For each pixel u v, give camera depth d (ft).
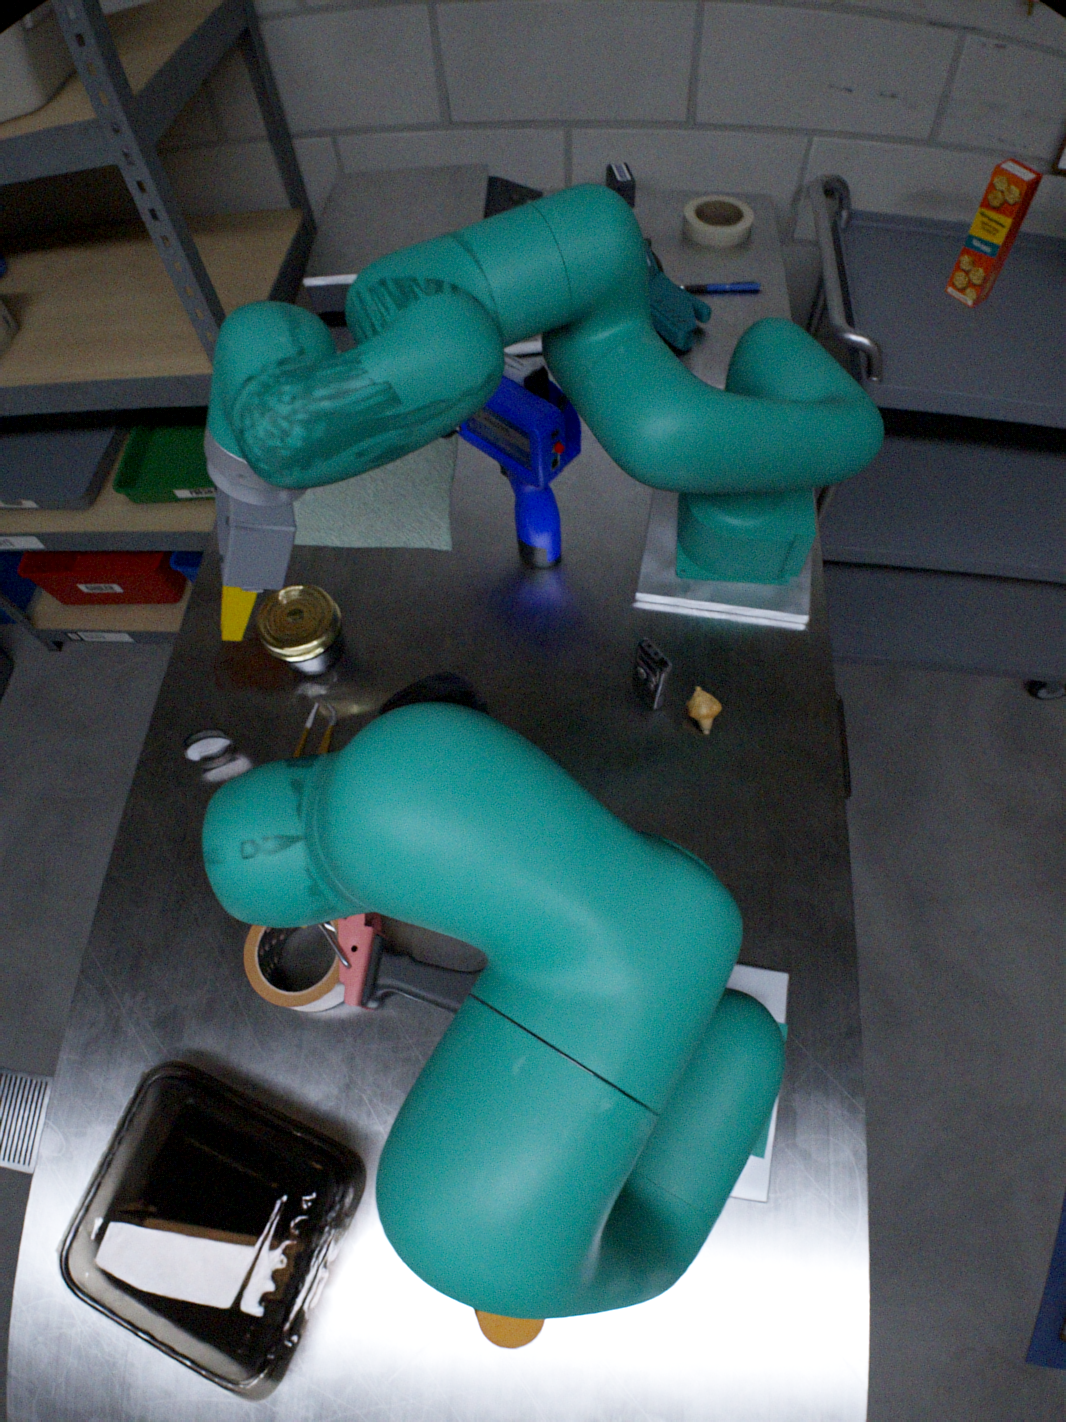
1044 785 5.545
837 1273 1.938
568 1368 1.873
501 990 0.823
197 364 3.649
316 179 4.113
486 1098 0.754
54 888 5.533
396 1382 1.870
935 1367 4.034
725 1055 1.311
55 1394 1.834
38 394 3.747
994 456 4.752
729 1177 1.268
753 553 2.680
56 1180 2.101
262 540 1.683
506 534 3.022
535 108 3.697
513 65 3.499
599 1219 0.771
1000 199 3.173
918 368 3.477
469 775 0.781
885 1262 4.317
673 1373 1.856
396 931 2.388
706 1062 1.311
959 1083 4.728
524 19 3.289
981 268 3.479
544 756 0.847
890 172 3.805
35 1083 4.936
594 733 2.644
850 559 4.480
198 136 3.863
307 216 4.202
